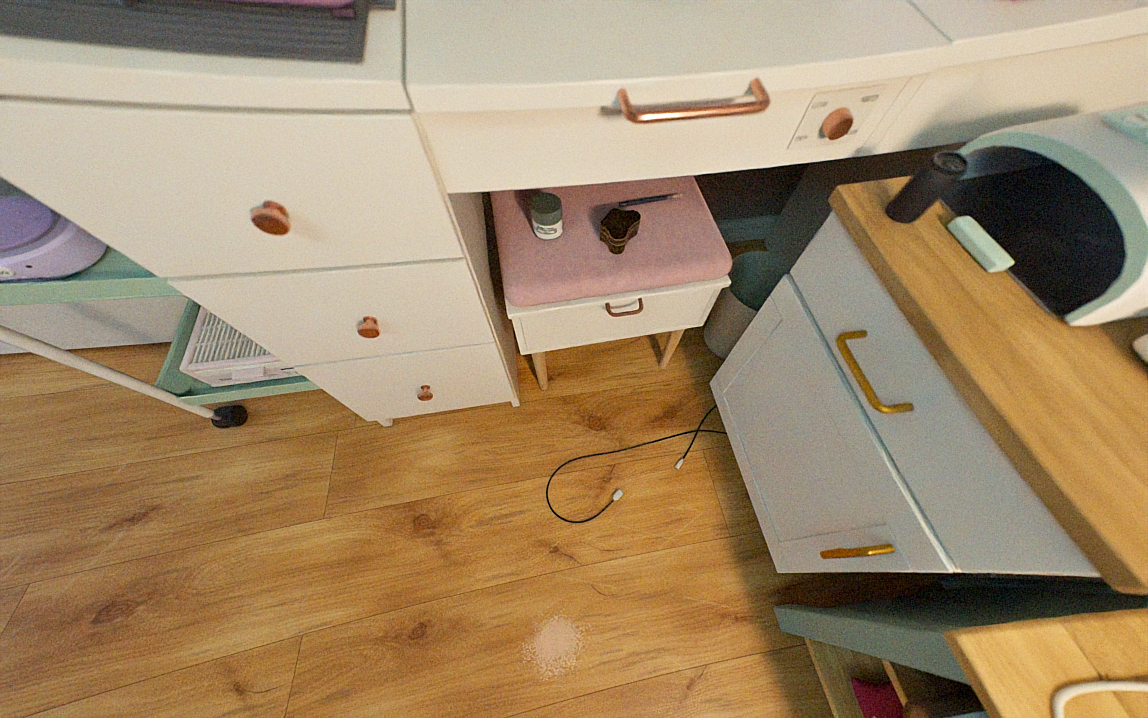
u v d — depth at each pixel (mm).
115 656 779
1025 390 370
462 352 715
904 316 444
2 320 937
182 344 870
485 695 756
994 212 473
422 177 417
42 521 874
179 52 337
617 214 678
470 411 1008
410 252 498
